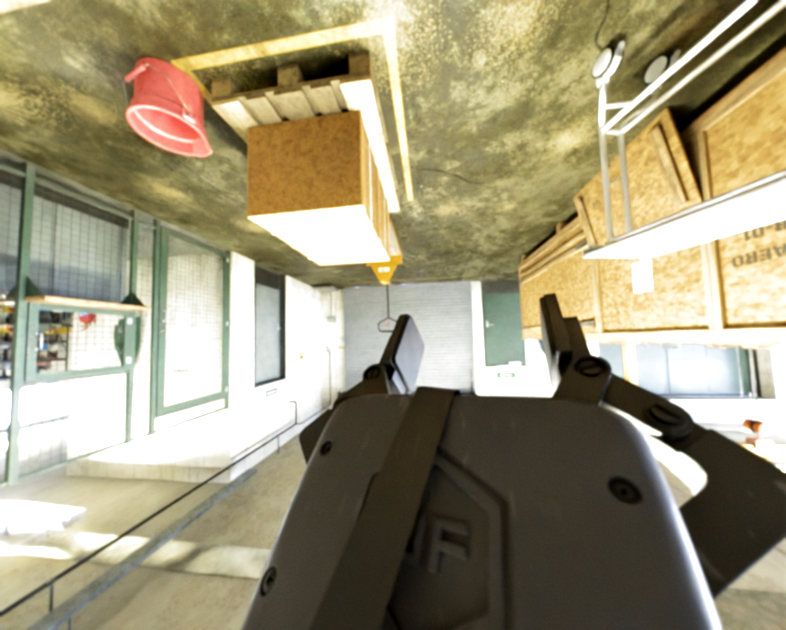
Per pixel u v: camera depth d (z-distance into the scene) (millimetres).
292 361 5087
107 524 2706
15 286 1736
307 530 72
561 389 88
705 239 1097
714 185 1403
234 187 2137
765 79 1164
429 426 78
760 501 59
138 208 2419
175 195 2227
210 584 1992
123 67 1196
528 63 1229
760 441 2969
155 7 987
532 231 3218
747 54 1217
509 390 5778
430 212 2657
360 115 1295
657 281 1770
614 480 57
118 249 2309
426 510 64
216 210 2496
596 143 1759
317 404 6138
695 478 70
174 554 2281
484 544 55
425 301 6082
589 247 1306
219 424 3491
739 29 1115
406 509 62
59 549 2375
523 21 1064
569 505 55
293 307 5201
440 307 6028
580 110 1496
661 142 1542
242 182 2074
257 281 4284
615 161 1904
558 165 1977
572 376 90
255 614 63
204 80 1265
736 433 4609
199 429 3528
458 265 4642
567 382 89
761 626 1598
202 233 3002
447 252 3918
